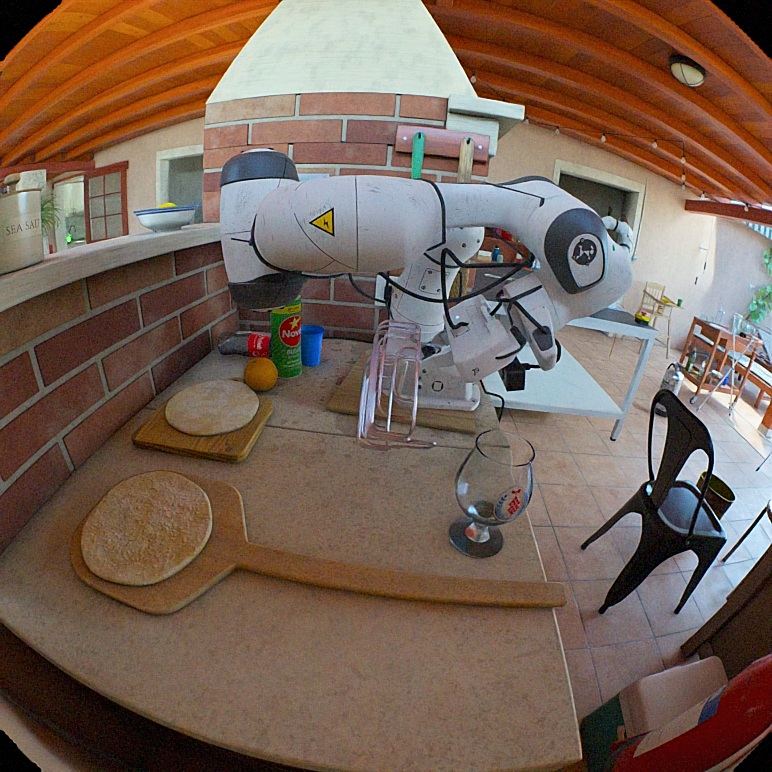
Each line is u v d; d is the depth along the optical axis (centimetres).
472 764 20.9
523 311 44.6
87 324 46.9
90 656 23.7
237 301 45.5
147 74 199.8
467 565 41.3
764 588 68.7
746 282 402.9
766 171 168.2
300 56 76.1
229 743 20.8
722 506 133.7
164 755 60.4
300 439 61.5
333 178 34.5
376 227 34.2
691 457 216.4
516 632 33.2
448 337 51.0
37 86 123.9
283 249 35.3
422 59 74.9
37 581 28.5
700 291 425.4
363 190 33.5
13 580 26.9
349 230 34.1
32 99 139.1
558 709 25.0
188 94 262.9
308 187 33.7
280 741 21.9
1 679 23.8
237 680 26.4
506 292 48.1
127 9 87.5
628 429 246.9
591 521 163.6
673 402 102.1
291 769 40.9
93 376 49.8
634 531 156.4
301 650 30.3
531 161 382.8
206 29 148.6
